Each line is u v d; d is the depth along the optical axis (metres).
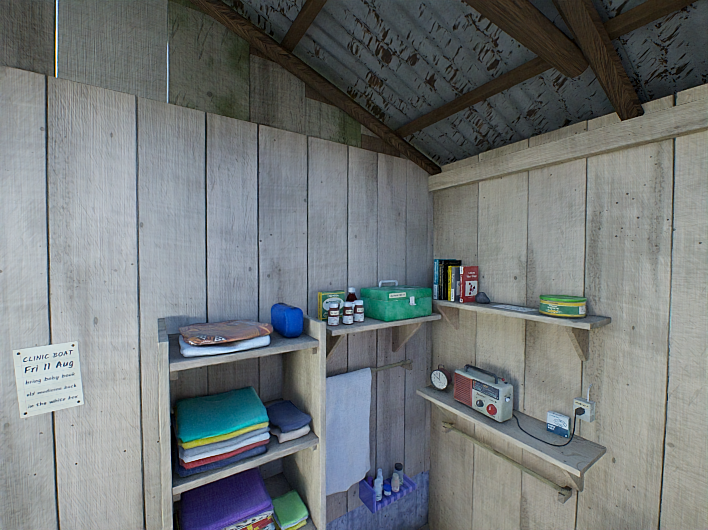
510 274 1.541
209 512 1.003
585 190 1.265
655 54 1.004
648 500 1.100
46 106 0.981
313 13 1.155
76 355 1.019
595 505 1.239
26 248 0.949
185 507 1.016
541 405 1.419
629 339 1.149
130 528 1.112
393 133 1.683
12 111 0.923
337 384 1.475
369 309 1.503
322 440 1.105
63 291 1.000
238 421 0.993
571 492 1.303
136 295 1.111
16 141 0.930
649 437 1.100
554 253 1.367
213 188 1.248
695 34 0.906
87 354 1.038
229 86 1.288
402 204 1.808
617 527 1.176
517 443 1.261
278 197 1.398
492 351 1.628
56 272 0.990
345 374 1.525
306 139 1.466
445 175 1.811
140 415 1.133
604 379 1.216
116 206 1.073
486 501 1.660
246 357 0.951
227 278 1.286
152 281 1.141
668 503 1.056
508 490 1.555
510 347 1.544
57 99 0.979
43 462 0.980
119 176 1.075
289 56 1.344
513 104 1.371
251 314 1.344
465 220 1.763
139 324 1.136
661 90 1.109
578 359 1.291
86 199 1.027
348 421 1.500
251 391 1.216
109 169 1.059
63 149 0.991
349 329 1.283
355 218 1.631
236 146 1.293
